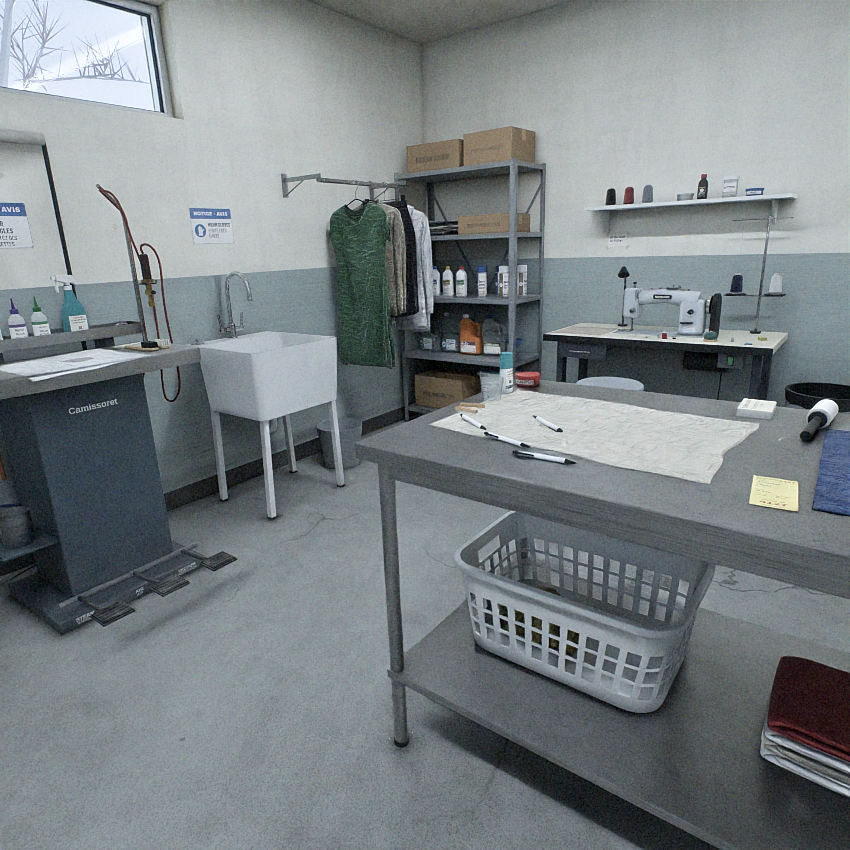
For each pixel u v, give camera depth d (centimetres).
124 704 181.2
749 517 94.3
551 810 142.5
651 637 126.1
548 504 109.9
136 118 274.7
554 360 420.8
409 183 433.9
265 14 319.9
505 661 157.6
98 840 139.2
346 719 172.3
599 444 130.0
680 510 97.6
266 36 322.4
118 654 204.1
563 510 112.9
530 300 400.4
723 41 315.3
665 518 97.0
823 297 317.1
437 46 414.3
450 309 463.2
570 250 393.8
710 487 106.0
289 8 331.3
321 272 378.8
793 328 328.9
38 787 153.8
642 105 346.2
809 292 320.3
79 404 217.9
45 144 241.4
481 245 432.8
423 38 408.7
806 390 307.8
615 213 370.6
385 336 362.7
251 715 175.1
